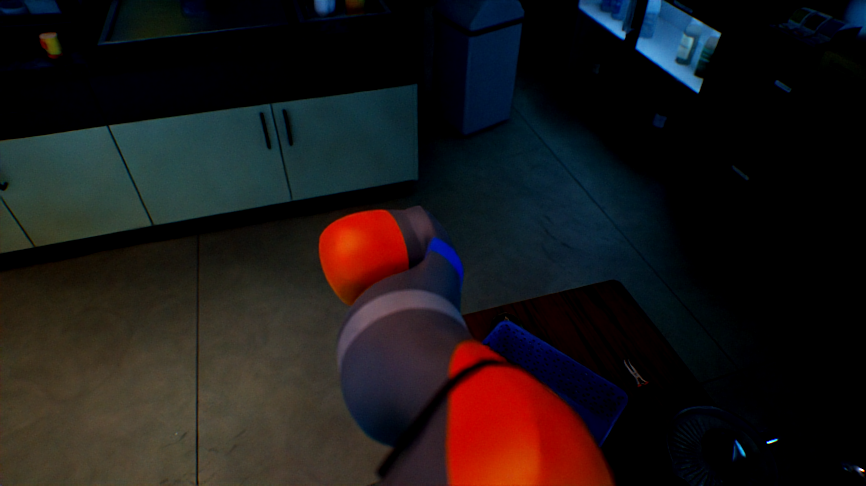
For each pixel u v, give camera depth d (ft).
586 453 1.039
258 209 8.091
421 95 10.669
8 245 7.274
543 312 4.037
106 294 7.372
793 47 6.276
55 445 5.798
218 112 6.923
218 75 6.602
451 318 1.611
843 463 2.014
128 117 6.613
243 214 8.071
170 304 7.248
